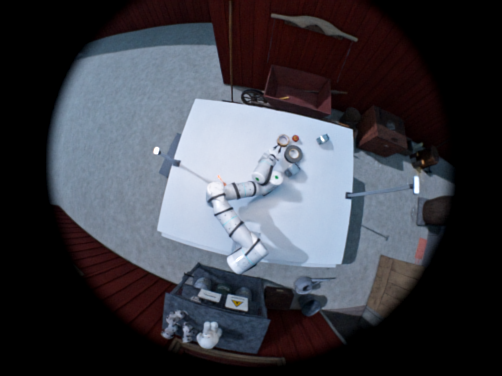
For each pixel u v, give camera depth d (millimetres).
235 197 983
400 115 1909
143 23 2975
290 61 1782
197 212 1169
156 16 2806
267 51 1713
